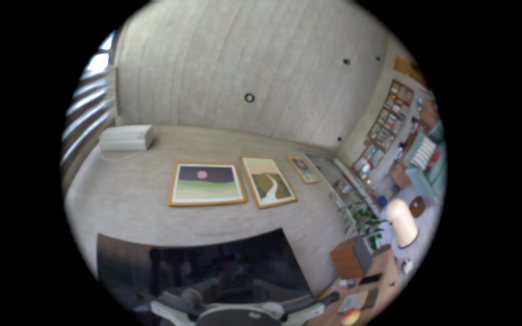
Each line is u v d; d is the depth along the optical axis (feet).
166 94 3.436
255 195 3.089
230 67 3.680
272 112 6.073
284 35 2.800
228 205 2.666
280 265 1.162
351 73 4.673
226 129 5.958
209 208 2.413
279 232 1.596
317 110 6.804
